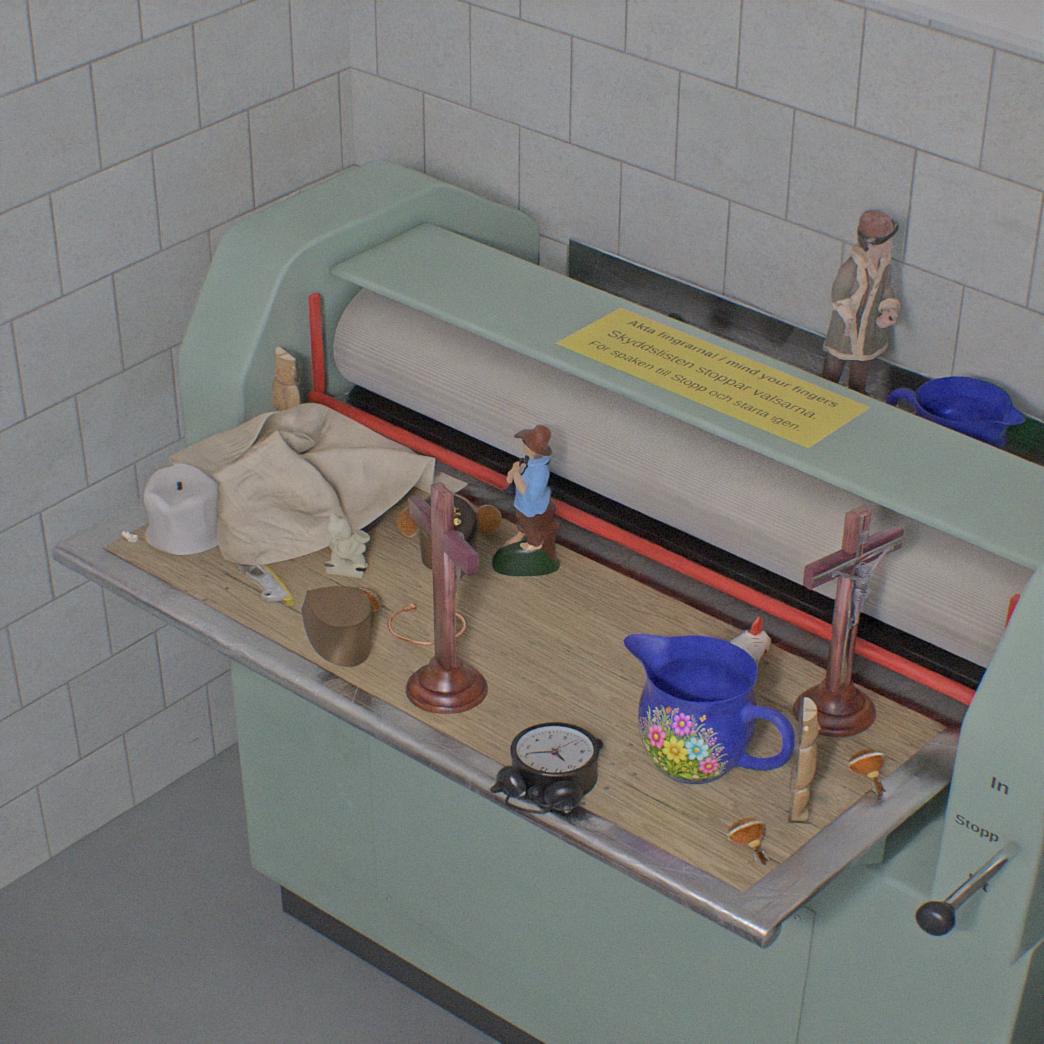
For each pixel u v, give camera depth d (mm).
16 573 2945
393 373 2522
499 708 2179
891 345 2640
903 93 2450
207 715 3375
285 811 2961
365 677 2215
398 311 2527
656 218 2777
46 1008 3013
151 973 3069
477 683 2186
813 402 2303
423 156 2986
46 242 2732
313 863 2983
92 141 2714
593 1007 2724
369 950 3068
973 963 2249
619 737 2146
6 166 2632
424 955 2920
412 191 2585
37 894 3189
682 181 2720
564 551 2383
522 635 2269
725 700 2009
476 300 2465
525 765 2059
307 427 2495
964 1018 2299
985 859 2118
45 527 2948
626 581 2342
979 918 2164
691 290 2738
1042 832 2055
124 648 3170
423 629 2276
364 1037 2980
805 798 2027
